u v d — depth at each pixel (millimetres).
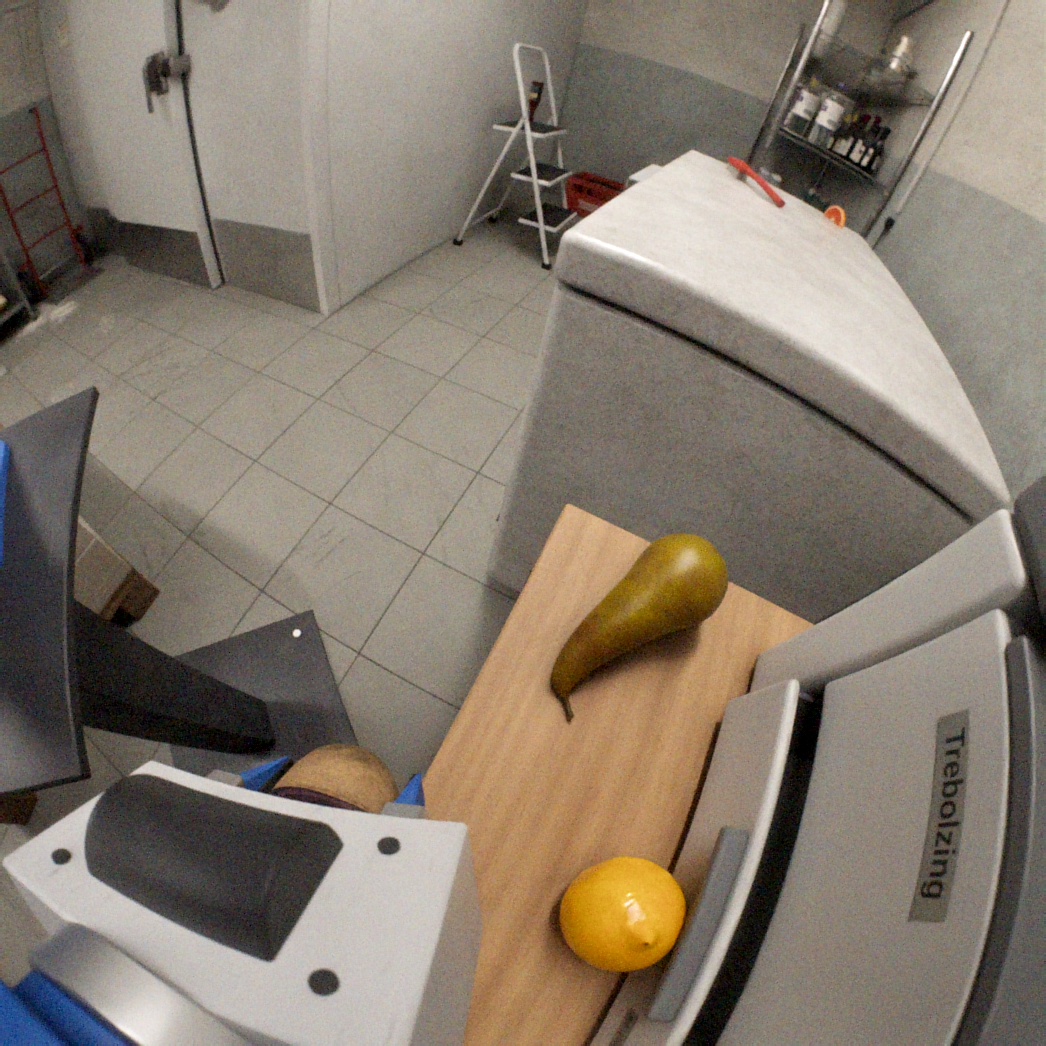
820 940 94
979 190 501
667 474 571
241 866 61
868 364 374
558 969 163
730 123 1906
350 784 128
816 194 1474
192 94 861
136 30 555
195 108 912
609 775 230
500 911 179
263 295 1617
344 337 1518
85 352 1303
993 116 387
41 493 218
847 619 197
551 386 543
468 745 228
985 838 63
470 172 1868
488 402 1439
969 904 54
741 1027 88
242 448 1187
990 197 465
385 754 845
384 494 1188
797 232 651
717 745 230
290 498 1130
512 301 1808
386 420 1329
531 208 2541
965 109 493
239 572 992
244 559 1013
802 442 438
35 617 175
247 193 1197
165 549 975
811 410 414
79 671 283
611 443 574
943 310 651
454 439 1331
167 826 65
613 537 318
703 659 278
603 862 176
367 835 96
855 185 1323
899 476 398
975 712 94
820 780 155
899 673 142
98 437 1106
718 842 155
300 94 841
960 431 365
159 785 79
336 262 1441
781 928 115
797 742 235
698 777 234
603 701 254
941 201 666
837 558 534
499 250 2083
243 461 1164
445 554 1125
